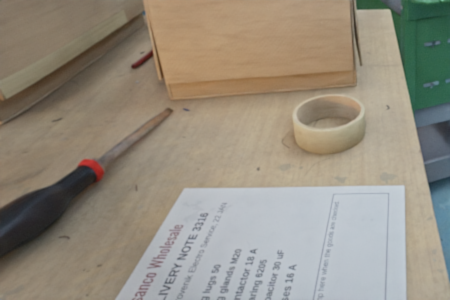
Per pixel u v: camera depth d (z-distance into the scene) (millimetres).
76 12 630
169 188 428
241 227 383
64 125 523
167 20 529
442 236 1466
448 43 1377
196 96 583
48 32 578
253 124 530
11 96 522
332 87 613
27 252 360
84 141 494
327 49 580
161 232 375
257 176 446
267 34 558
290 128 523
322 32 569
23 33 541
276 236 374
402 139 504
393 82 630
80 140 496
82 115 543
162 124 528
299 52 574
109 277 337
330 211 400
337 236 375
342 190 425
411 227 387
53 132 509
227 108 562
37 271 344
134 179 439
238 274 340
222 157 473
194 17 534
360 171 453
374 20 865
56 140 495
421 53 1349
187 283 331
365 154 479
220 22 542
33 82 550
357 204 408
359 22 854
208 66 560
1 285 337
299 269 345
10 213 354
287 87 600
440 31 1346
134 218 392
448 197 1630
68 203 394
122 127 521
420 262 355
